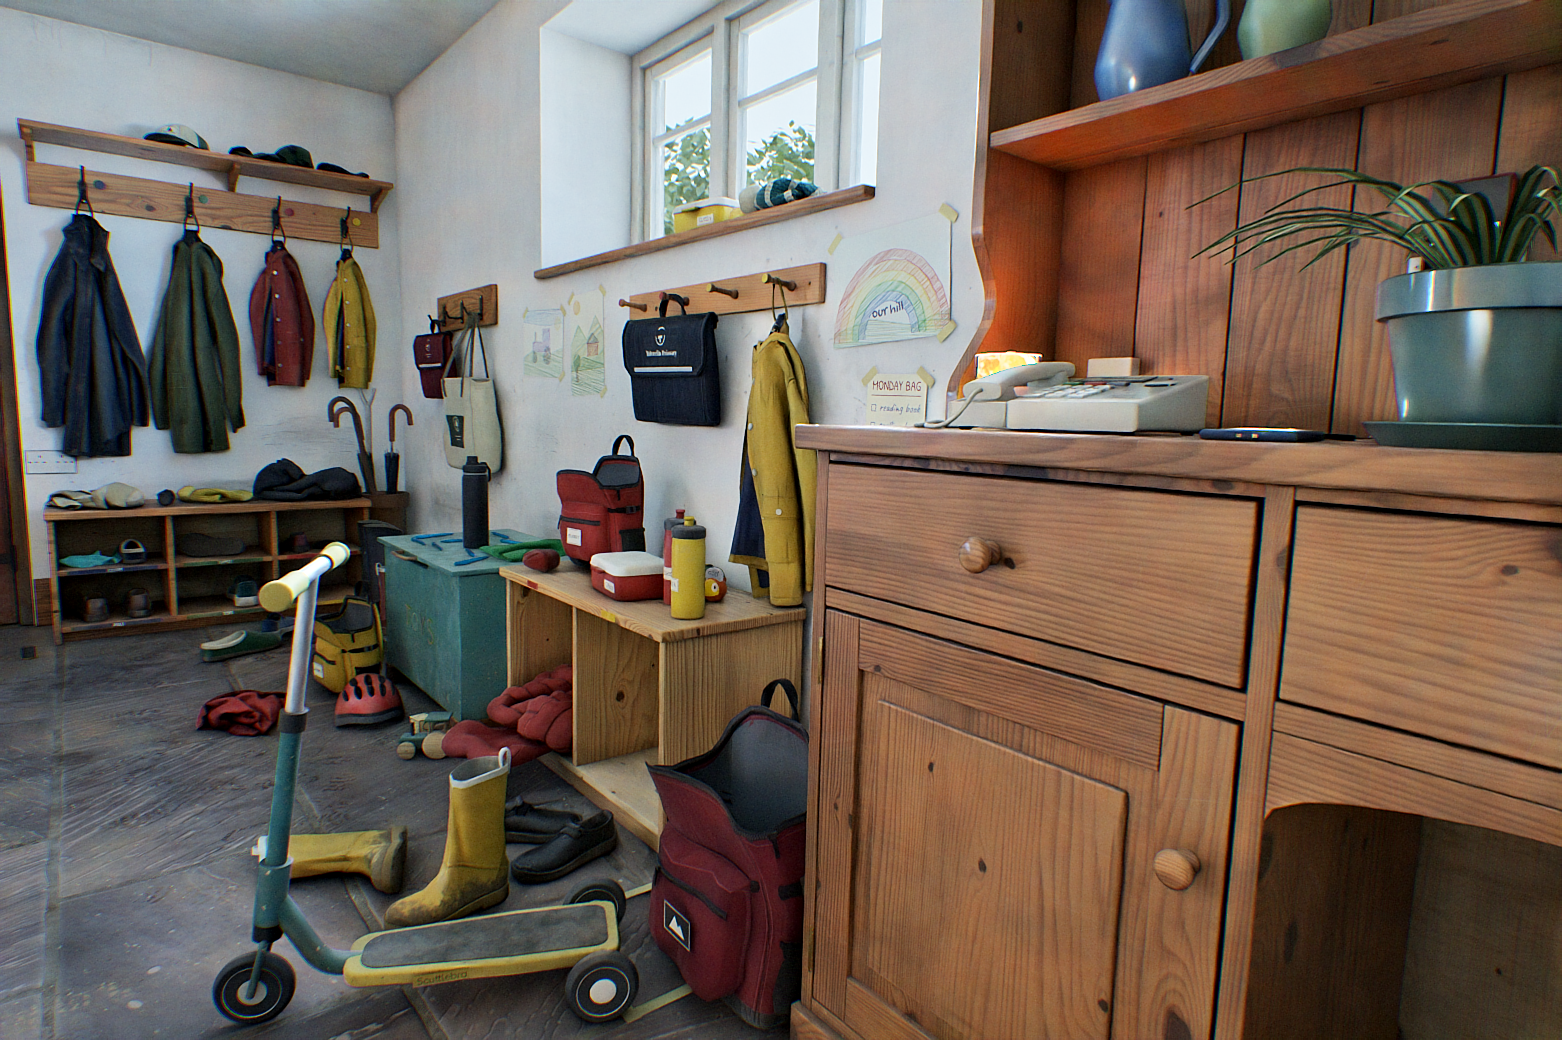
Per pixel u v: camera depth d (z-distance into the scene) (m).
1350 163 1.006
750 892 1.203
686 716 1.675
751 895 1.201
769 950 1.186
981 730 0.924
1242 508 0.692
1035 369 0.989
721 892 1.208
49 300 3.198
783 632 1.805
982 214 1.191
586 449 2.625
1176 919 0.757
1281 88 0.945
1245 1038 0.725
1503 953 0.938
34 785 1.970
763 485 1.792
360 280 3.815
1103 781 0.815
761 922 1.196
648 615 1.725
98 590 3.399
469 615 2.246
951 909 0.962
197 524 3.578
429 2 2.957
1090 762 0.824
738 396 2.014
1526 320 0.585
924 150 1.544
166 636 3.224
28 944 1.399
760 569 1.903
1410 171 0.962
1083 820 0.827
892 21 1.585
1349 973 0.882
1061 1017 0.858
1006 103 1.193
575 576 2.105
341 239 3.800
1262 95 0.967
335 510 3.896
